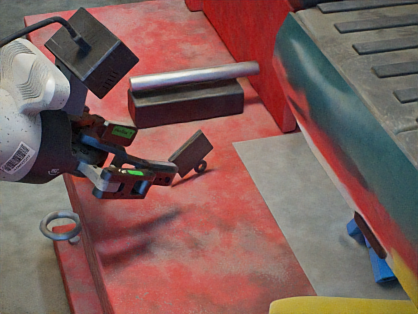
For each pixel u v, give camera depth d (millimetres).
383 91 484
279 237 853
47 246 1592
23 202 1688
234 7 1078
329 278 809
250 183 919
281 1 925
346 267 821
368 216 507
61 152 758
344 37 531
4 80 749
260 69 1023
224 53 1129
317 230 862
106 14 1208
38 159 746
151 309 775
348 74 499
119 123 879
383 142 458
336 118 504
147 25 1185
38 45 1138
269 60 989
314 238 852
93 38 748
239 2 1057
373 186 471
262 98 1032
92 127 848
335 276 811
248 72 1006
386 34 536
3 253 1574
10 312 1461
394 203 450
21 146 729
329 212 884
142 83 975
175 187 911
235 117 1015
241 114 1020
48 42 771
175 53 1127
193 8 1213
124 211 879
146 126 992
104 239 846
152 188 909
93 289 1445
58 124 756
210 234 855
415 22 546
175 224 865
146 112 982
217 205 890
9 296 1490
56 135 752
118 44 734
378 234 502
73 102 768
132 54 749
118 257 826
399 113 467
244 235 855
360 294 793
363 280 808
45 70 719
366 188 480
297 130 997
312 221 872
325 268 819
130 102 996
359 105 481
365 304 752
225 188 912
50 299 1487
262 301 785
